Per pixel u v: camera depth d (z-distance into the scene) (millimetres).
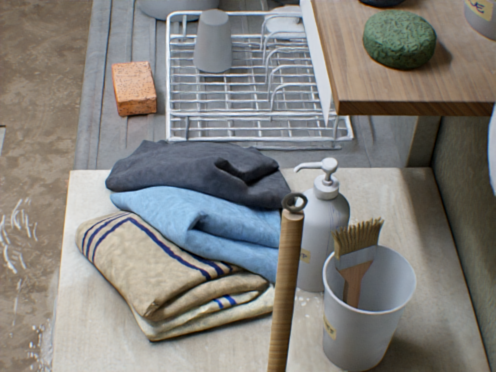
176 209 1205
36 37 3227
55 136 2834
